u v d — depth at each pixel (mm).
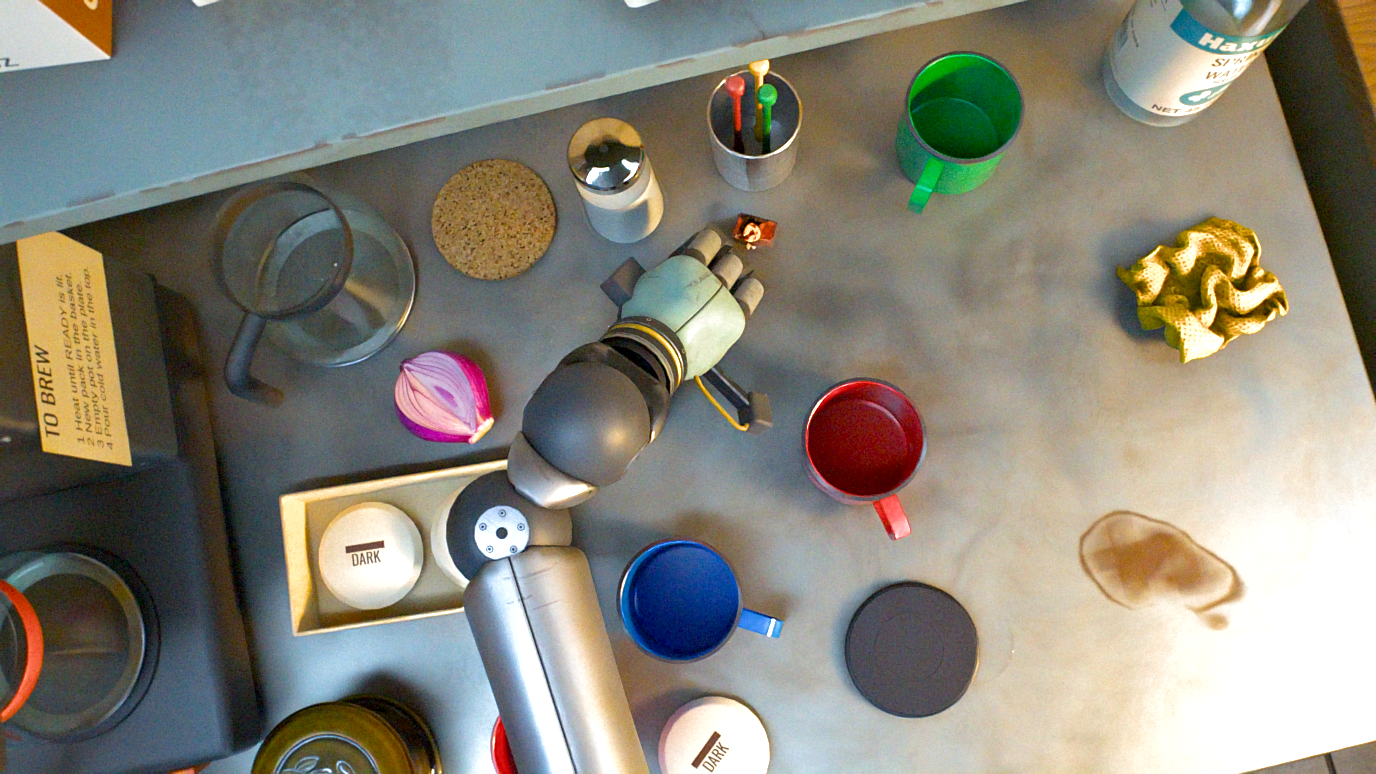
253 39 503
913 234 928
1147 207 923
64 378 716
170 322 882
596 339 927
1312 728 859
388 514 891
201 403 903
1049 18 950
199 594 842
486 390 888
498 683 669
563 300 932
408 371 890
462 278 939
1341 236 1028
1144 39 838
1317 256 911
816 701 878
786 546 896
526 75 494
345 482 918
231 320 942
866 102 946
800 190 937
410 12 501
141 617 827
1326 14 960
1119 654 873
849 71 951
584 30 496
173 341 880
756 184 917
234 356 814
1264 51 1084
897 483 875
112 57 505
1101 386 904
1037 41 948
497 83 494
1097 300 914
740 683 882
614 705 671
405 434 922
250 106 498
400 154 957
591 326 928
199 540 852
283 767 804
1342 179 1005
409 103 495
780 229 933
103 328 777
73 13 475
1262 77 935
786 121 925
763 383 915
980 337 913
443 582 900
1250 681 866
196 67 502
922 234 928
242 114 498
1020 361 909
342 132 494
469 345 930
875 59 951
